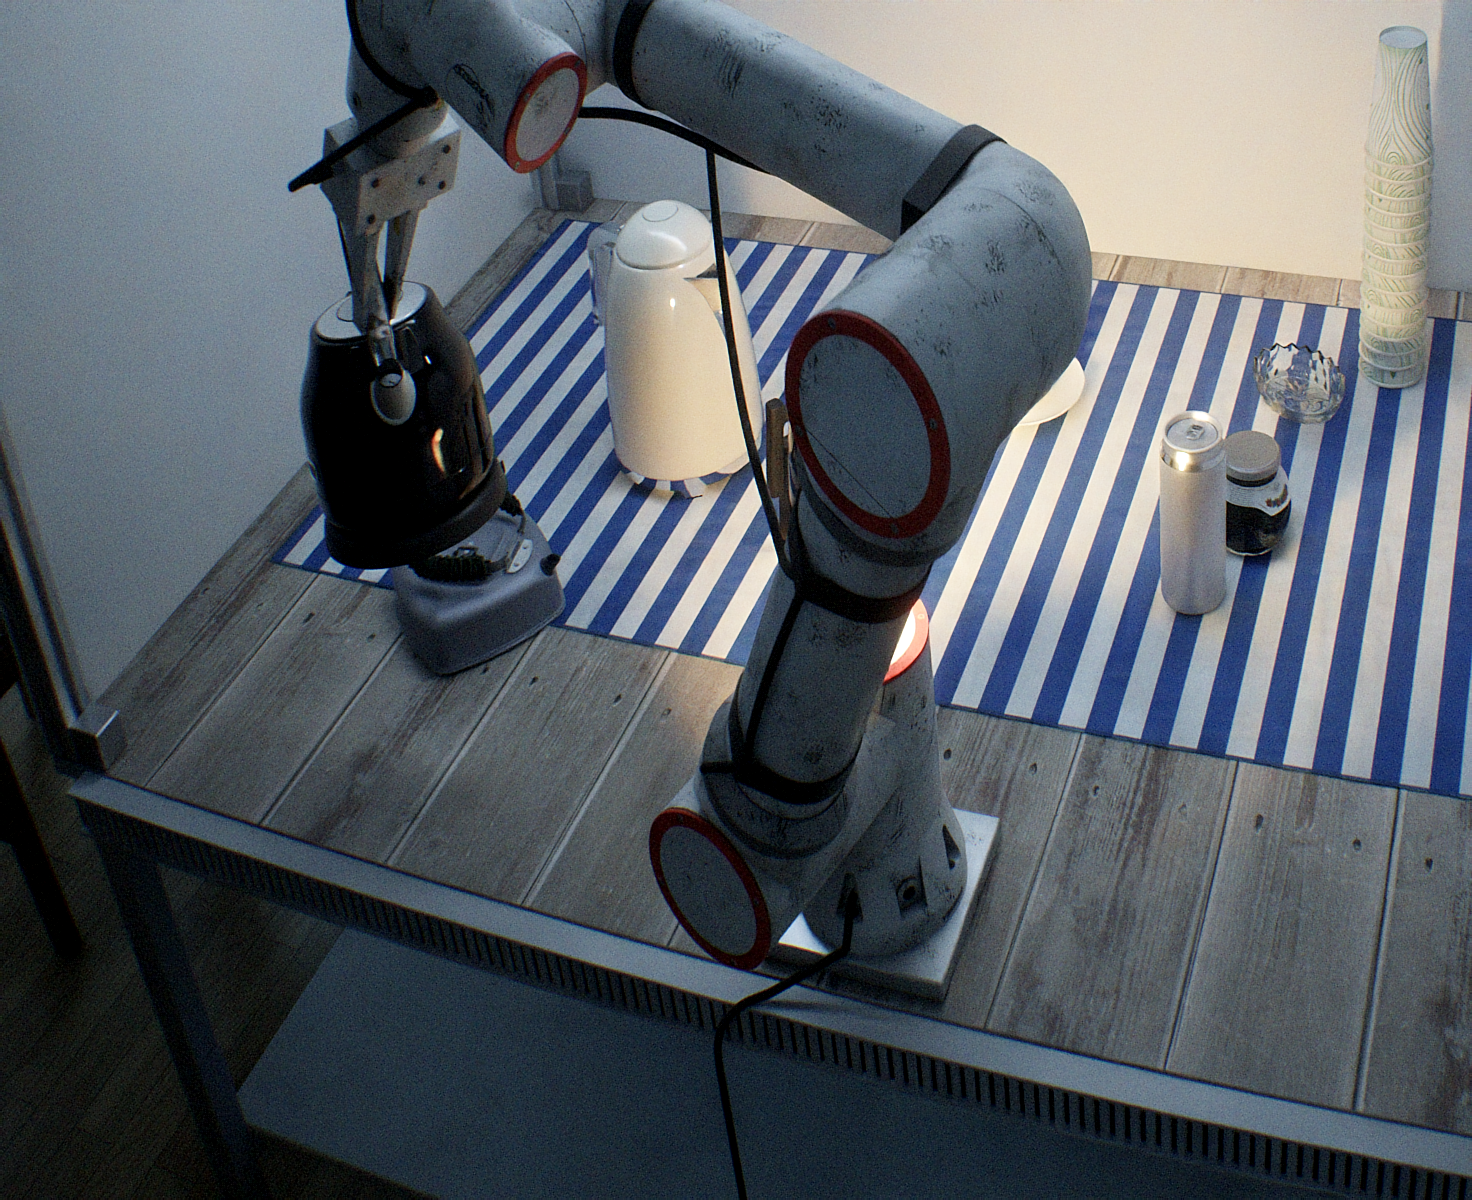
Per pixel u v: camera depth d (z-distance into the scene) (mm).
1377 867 1469
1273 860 1486
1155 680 1673
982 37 2249
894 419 978
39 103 1627
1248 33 2132
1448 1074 1300
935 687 1689
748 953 1265
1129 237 2289
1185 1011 1371
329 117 2068
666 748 1650
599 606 1819
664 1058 1984
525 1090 1957
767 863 1230
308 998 2072
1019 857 1514
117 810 1621
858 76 1194
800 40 2335
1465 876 1451
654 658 1751
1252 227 2228
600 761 1641
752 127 1201
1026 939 1442
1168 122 2211
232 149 1906
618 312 1906
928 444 970
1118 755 1601
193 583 1882
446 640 1738
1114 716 1639
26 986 2405
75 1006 2375
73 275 1686
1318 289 2199
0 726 2858
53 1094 2252
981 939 1446
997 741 1627
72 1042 2324
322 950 2451
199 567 1890
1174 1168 1825
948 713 1661
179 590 1860
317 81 2042
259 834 1590
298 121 2013
